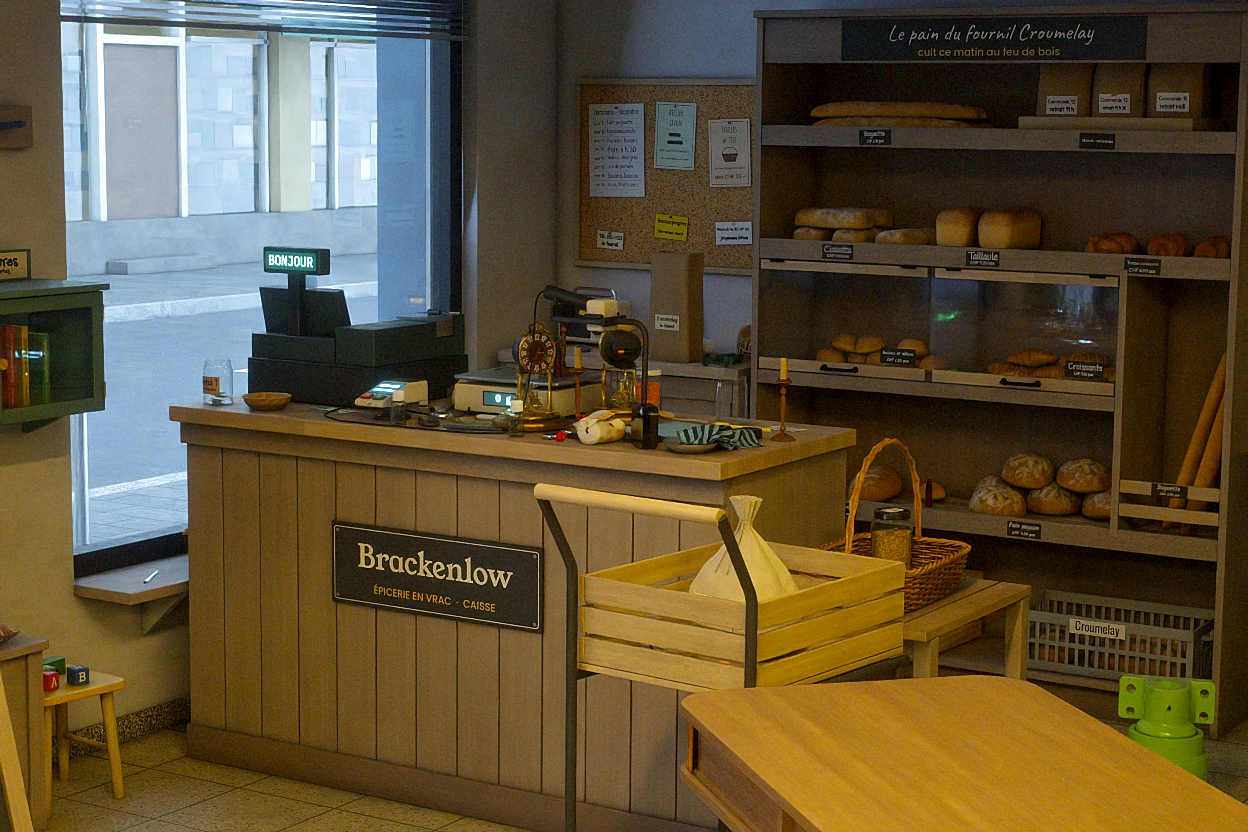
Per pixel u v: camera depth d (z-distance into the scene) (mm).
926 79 6814
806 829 3035
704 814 5116
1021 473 6613
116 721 6032
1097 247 6262
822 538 5396
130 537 6194
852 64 6937
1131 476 6339
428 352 5884
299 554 5669
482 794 5428
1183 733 5489
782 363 5242
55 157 5703
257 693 5794
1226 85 6340
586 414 5524
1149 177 6484
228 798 5587
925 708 3591
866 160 6947
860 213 6687
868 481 6743
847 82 6952
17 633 5233
